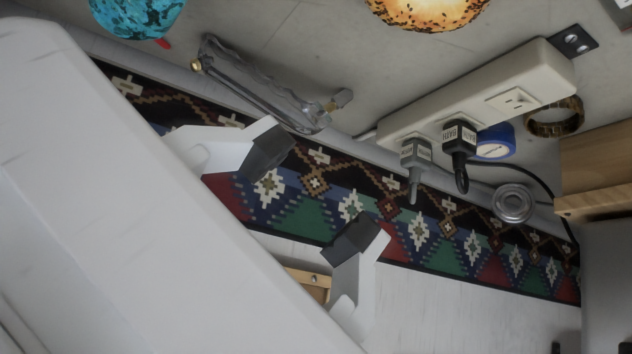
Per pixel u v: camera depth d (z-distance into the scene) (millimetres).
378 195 512
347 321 112
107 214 89
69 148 92
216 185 406
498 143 404
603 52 285
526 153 469
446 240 559
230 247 99
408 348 485
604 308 337
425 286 521
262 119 140
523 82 292
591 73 311
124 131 101
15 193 83
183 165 106
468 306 555
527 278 641
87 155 93
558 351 638
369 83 385
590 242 367
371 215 499
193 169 116
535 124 394
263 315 94
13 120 88
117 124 101
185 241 94
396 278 499
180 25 341
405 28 261
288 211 441
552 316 659
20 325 69
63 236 82
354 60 354
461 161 348
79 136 95
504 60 305
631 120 355
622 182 348
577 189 387
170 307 85
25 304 73
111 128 100
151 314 82
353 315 114
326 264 452
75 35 362
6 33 98
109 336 78
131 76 383
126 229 89
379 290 481
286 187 447
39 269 78
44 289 77
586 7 249
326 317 102
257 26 329
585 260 367
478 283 575
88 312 79
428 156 403
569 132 375
